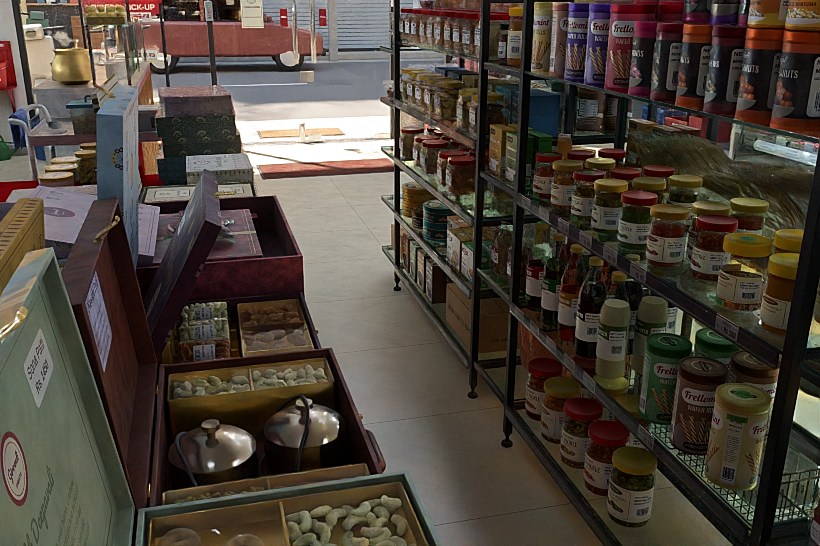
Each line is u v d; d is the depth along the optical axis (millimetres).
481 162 2675
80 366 664
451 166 3051
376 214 5431
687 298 1556
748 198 1775
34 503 497
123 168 1015
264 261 1470
